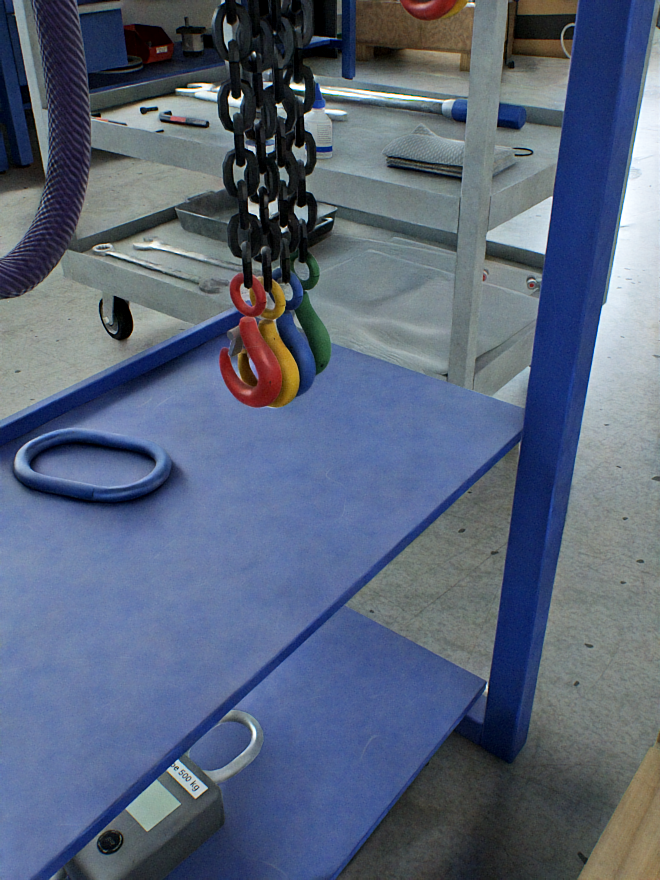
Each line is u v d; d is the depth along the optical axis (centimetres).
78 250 177.5
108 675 53.8
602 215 64.3
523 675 90.6
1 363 181.0
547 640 114.4
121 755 48.9
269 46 46.0
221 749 87.2
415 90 172.8
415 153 133.2
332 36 476.1
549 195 130.0
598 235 65.0
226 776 81.0
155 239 185.5
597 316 71.0
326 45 428.4
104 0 314.3
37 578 61.3
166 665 54.4
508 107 154.5
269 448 75.0
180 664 54.5
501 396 168.1
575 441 77.4
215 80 195.3
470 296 120.5
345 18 414.2
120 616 58.1
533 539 81.6
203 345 91.7
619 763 98.5
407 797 95.1
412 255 178.1
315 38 426.7
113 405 81.4
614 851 74.1
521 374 175.4
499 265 173.5
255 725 85.5
